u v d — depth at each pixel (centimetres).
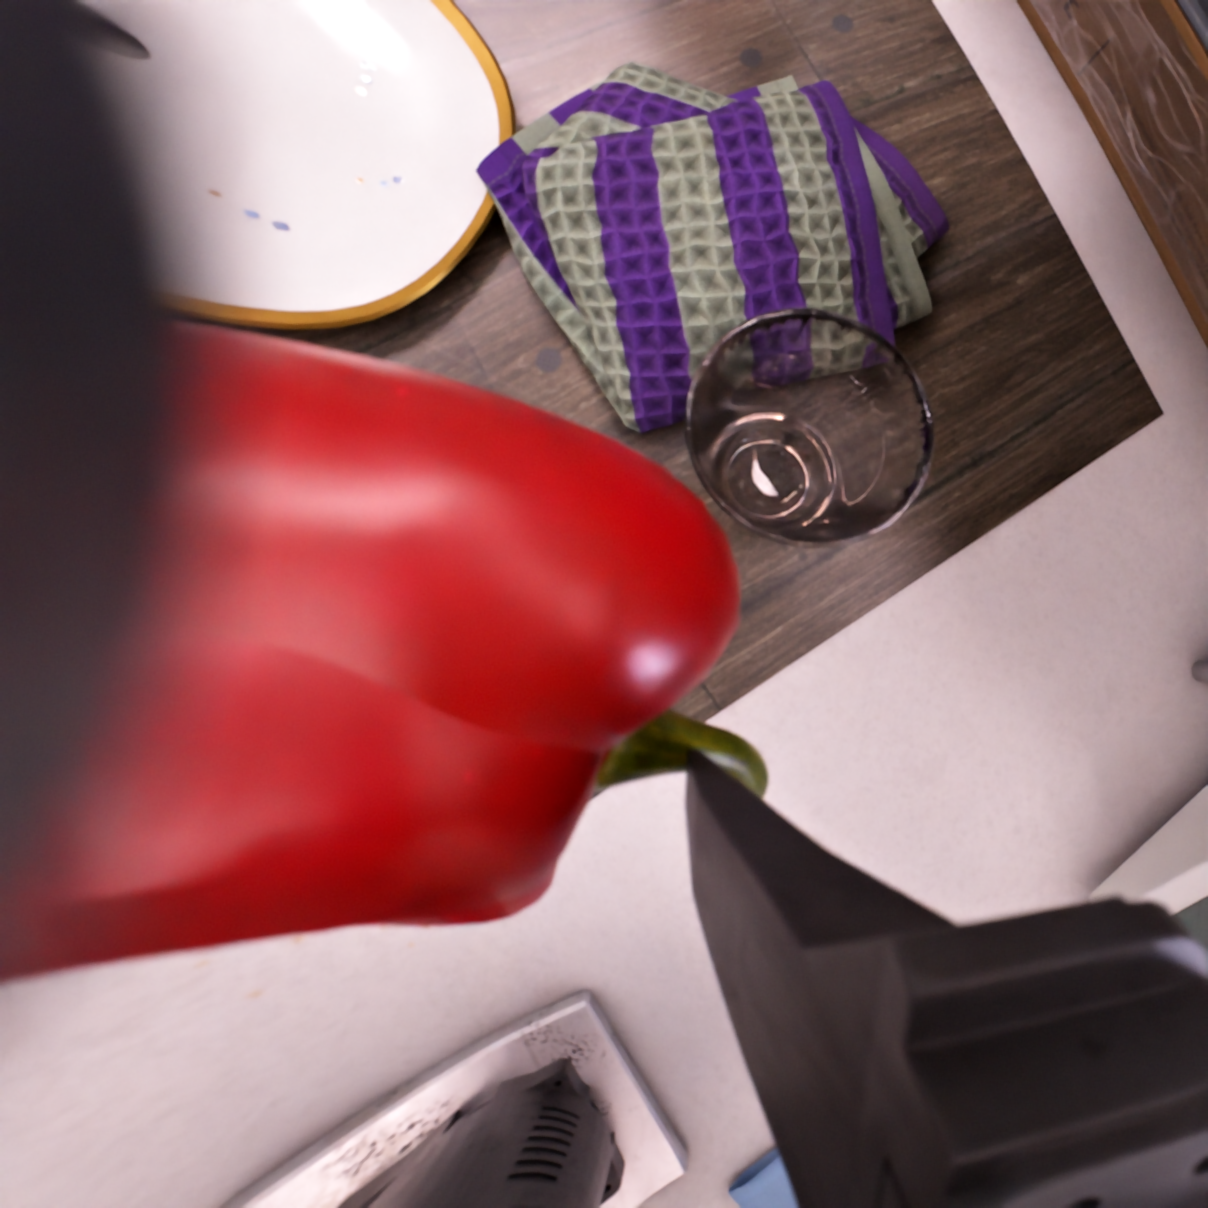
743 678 32.5
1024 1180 5.3
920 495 35.7
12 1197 25.1
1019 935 6.7
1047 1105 5.8
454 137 27.4
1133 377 40.4
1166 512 41.1
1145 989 7.1
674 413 29.7
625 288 27.2
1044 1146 5.6
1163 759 40.7
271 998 25.9
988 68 37.6
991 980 6.2
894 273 32.8
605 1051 28.5
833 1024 7.4
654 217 27.1
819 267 30.1
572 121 27.1
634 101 28.5
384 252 26.4
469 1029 27.7
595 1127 26.6
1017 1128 5.6
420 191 27.1
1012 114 38.0
